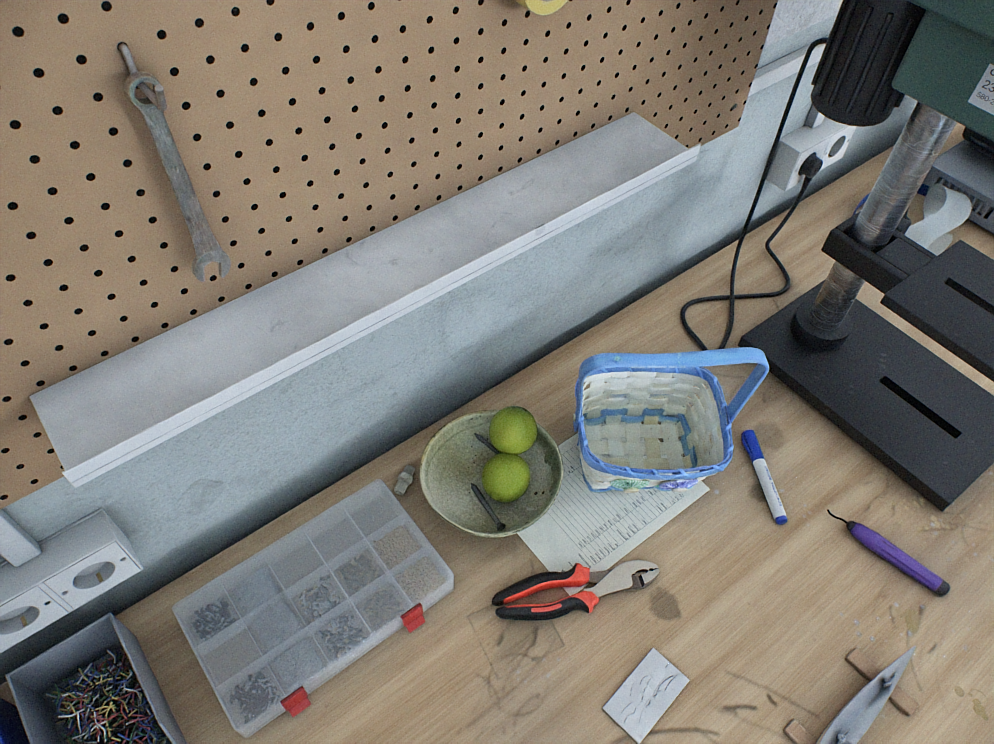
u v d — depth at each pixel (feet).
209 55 1.663
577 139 2.664
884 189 2.906
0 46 1.408
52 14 1.427
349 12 1.806
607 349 3.647
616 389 3.187
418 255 2.289
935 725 2.636
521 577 2.935
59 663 2.566
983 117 2.395
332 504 3.110
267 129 1.874
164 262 1.939
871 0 2.528
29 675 2.506
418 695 2.661
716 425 3.041
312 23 1.765
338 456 3.185
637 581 2.891
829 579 2.956
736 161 3.691
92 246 1.785
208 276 2.055
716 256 4.059
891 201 2.915
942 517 3.132
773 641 2.803
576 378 3.535
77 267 1.797
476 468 3.170
